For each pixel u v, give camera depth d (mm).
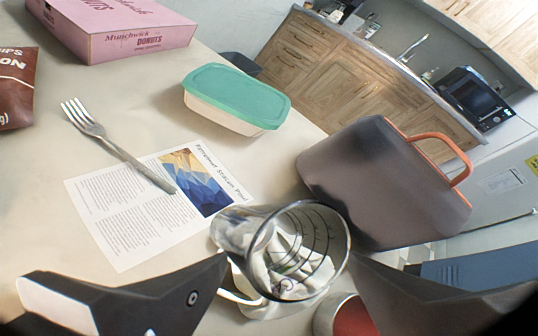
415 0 1146
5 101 163
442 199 191
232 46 1360
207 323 126
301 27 1418
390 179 212
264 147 340
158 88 338
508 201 885
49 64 266
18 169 155
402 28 1456
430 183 203
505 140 899
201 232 199
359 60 1312
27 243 116
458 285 607
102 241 150
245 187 267
